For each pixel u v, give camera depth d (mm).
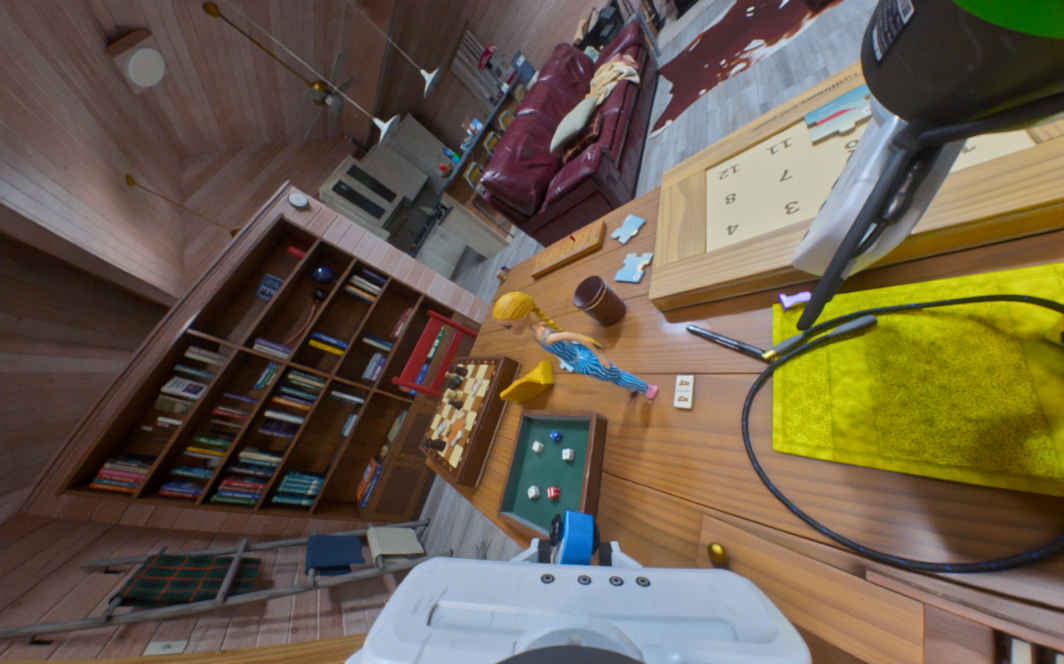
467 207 3492
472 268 4923
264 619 1194
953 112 96
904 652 152
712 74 2018
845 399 253
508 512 502
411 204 5775
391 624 113
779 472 268
